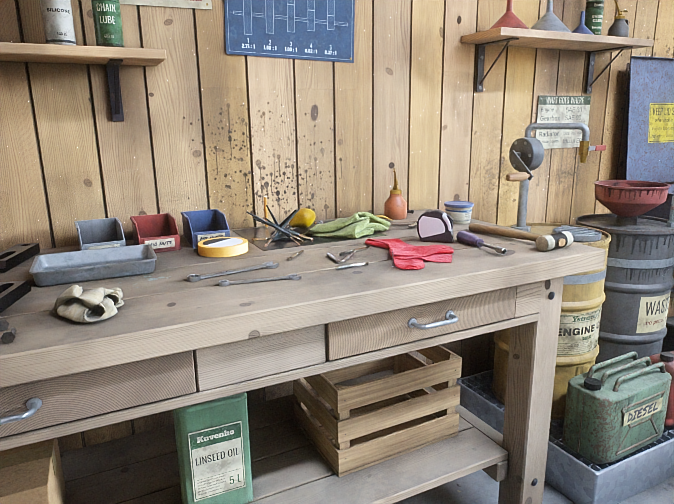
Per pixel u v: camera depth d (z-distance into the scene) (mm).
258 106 1596
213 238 1393
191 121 1518
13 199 1361
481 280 1143
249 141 1606
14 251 1273
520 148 1817
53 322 882
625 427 1594
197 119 1525
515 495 1475
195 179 1559
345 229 1485
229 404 1208
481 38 1775
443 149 1936
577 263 1273
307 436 1544
